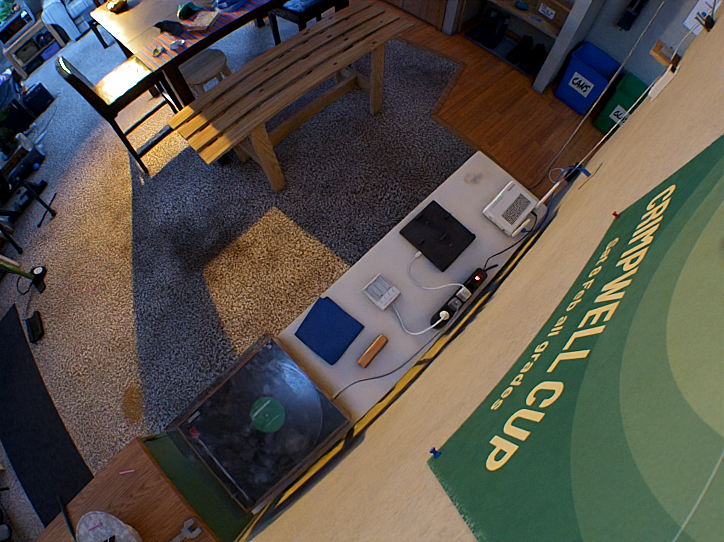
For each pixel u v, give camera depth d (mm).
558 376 246
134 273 1861
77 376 1642
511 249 1091
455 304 956
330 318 1005
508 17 2365
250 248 1914
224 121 1458
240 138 1424
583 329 270
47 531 668
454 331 1134
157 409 1608
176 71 1345
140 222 1974
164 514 741
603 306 265
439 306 1029
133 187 2064
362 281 1054
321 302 1023
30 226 1980
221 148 1404
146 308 1791
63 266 1873
